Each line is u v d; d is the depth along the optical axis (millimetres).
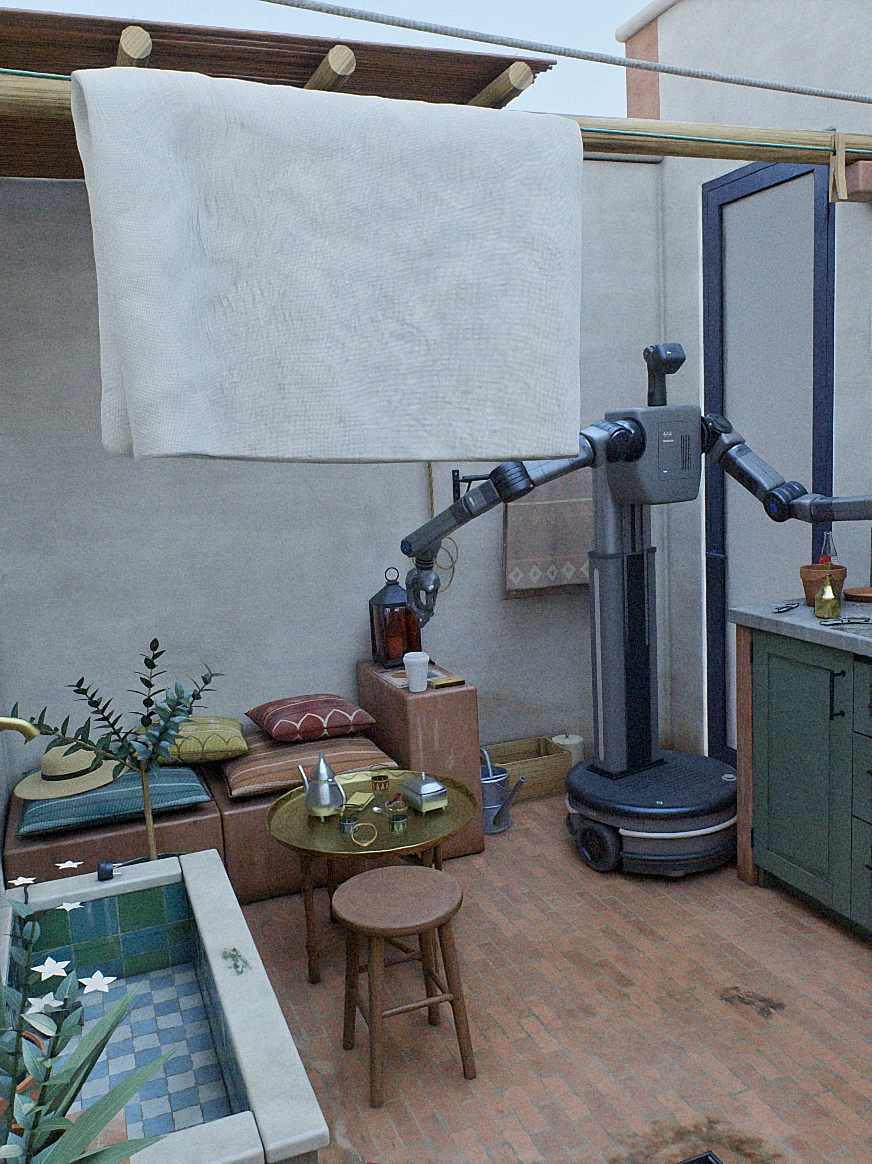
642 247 3978
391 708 3368
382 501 3714
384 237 927
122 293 830
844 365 3153
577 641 4103
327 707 3366
